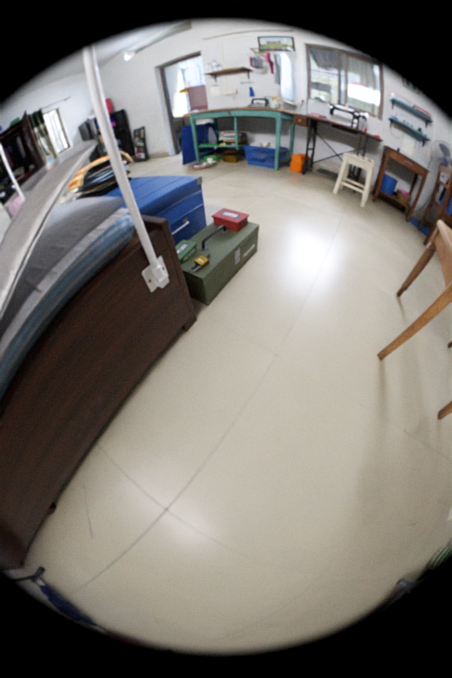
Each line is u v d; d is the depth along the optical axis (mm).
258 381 587
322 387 556
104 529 358
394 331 618
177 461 488
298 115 933
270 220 1015
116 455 497
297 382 573
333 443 469
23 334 225
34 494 268
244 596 215
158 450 506
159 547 341
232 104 1305
